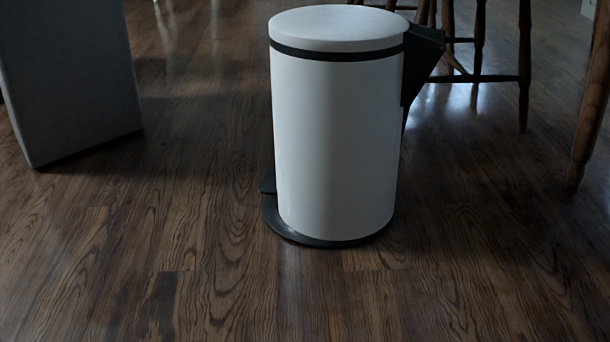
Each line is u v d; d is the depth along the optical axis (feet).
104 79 4.281
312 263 3.150
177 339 2.633
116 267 3.138
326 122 2.800
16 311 2.769
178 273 3.091
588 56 6.598
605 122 4.754
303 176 3.059
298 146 2.968
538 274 2.952
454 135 4.551
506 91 5.435
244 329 2.697
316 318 2.756
